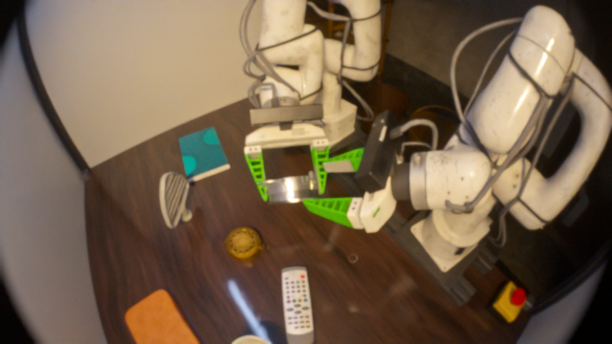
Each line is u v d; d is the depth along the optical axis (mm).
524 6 875
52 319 240
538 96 190
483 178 255
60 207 480
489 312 423
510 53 209
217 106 960
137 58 666
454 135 337
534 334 304
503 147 229
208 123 904
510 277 477
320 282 519
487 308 427
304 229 612
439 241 464
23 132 369
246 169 747
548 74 175
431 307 460
